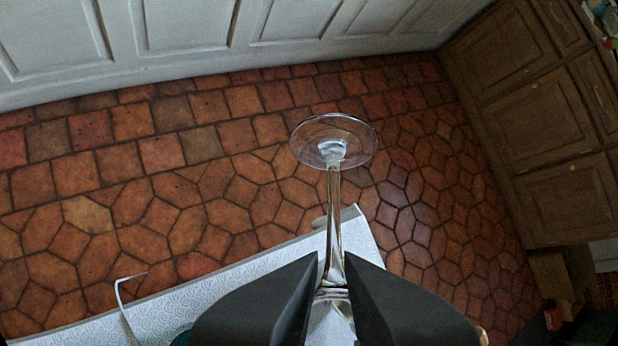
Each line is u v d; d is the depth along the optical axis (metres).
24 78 0.917
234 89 1.409
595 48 1.235
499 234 1.792
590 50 1.248
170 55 1.153
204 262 1.146
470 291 1.581
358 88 1.699
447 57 2.004
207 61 1.279
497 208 1.851
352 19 1.391
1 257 0.879
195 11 0.988
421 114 1.829
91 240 1.020
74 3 0.753
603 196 1.354
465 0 1.544
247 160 1.330
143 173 1.157
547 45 1.427
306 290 0.109
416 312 0.071
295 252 0.505
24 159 0.999
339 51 1.622
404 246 1.503
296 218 1.336
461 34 1.869
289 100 1.503
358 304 0.112
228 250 1.194
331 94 1.615
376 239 1.455
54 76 0.980
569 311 1.736
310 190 1.401
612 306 1.678
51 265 0.944
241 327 0.066
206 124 1.311
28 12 0.695
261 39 1.294
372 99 1.715
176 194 1.179
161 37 1.042
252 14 1.108
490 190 1.873
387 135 1.676
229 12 1.064
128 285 1.024
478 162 1.904
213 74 1.392
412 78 1.897
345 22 1.382
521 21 1.514
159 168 1.183
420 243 1.546
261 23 1.192
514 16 1.535
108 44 0.970
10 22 0.684
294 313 0.088
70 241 0.991
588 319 1.682
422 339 0.061
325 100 1.588
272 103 1.462
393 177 1.606
